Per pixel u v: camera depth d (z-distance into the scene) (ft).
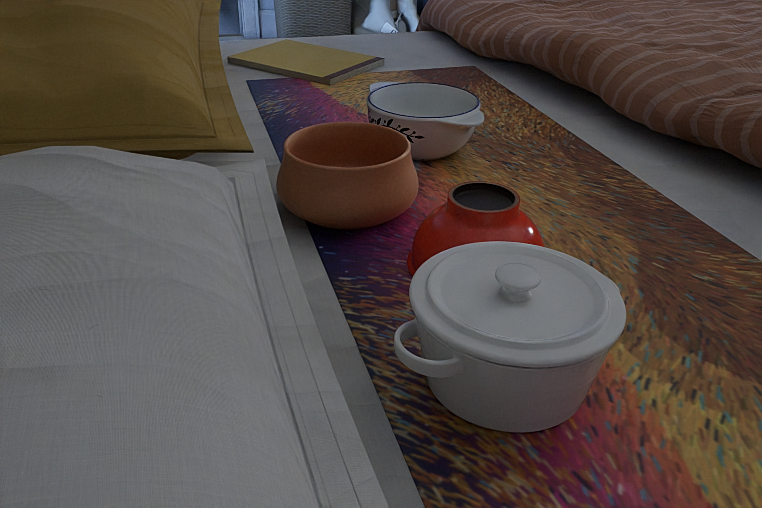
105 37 2.196
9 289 0.877
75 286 0.902
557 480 1.293
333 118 2.973
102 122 2.092
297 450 0.958
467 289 1.429
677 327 1.716
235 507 0.653
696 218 2.227
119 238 1.038
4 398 0.690
